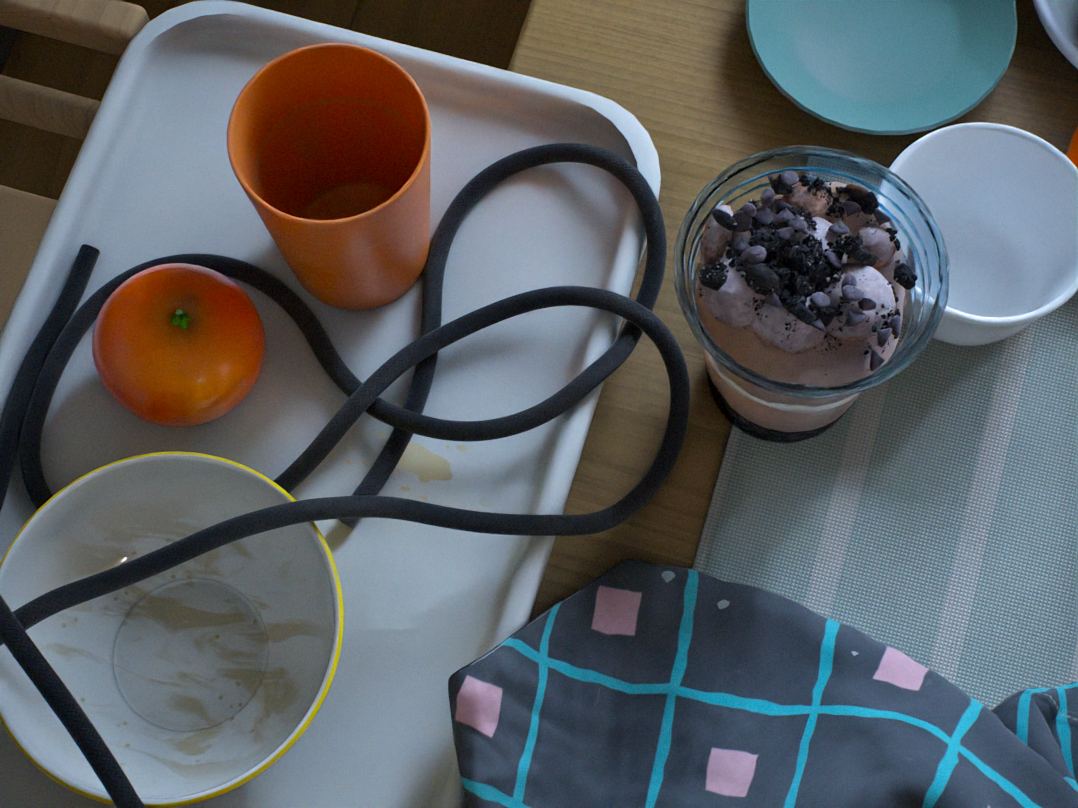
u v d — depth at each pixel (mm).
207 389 700
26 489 723
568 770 687
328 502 659
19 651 628
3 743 695
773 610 704
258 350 715
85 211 765
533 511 712
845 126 775
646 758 691
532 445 733
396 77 683
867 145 793
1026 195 748
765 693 695
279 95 696
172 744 681
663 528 736
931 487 739
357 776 689
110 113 771
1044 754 680
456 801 671
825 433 747
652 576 715
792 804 657
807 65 802
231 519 656
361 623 709
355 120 725
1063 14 798
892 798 643
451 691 670
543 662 696
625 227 751
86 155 764
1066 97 799
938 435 746
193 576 707
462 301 754
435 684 700
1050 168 728
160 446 735
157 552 655
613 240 761
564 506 724
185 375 695
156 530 699
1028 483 739
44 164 1635
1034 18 813
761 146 793
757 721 690
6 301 954
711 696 696
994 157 739
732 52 809
